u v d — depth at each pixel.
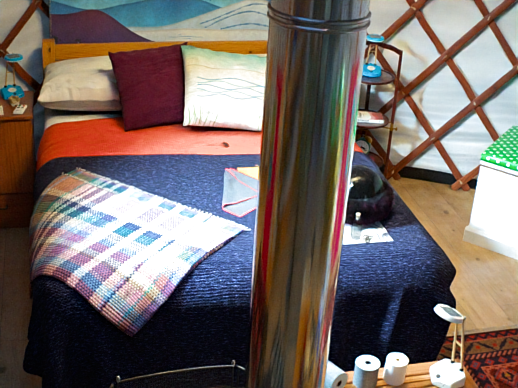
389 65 4.821
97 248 2.958
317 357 1.949
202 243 3.027
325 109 1.657
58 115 4.098
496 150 4.324
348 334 3.098
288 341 1.900
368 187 3.215
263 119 1.747
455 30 4.696
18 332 3.536
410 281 3.069
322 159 1.705
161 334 2.908
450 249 4.411
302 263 1.809
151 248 2.983
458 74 4.764
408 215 3.365
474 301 3.979
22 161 4.125
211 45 4.557
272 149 1.730
